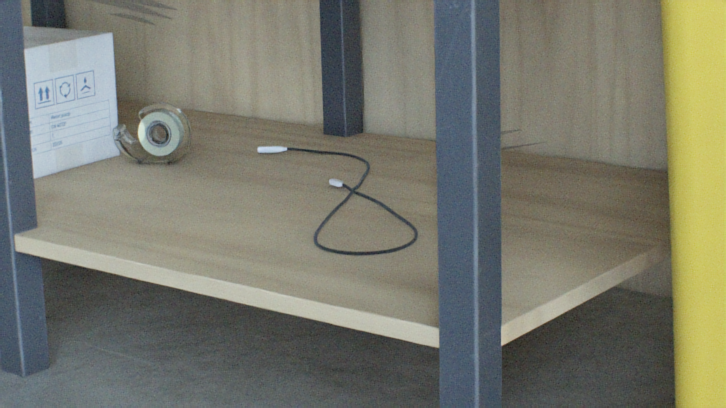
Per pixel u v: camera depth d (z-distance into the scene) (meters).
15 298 1.651
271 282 1.446
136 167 1.935
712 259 1.191
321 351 1.734
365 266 1.488
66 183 1.862
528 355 1.701
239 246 1.569
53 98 1.900
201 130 2.149
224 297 1.456
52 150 1.910
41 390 1.635
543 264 1.476
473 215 1.252
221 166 1.926
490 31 1.233
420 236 1.586
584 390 1.592
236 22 2.232
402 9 2.044
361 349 1.737
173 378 1.662
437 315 1.338
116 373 1.681
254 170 1.899
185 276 1.484
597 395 1.577
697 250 1.198
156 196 1.785
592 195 1.730
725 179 1.167
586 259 1.488
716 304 1.199
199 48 2.289
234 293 1.447
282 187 1.809
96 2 2.407
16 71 1.610
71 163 1.939
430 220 1.646
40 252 1.615
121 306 1.912
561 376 1.634
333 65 2.062
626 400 1.561
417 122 2.068
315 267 1.489
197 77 2.304
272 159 1.956
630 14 1.837
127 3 2.364
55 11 2.413
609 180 1.797
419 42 2.039
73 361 1.721
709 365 1.216
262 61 2.217
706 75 1.155
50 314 1.888
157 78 2.357
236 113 2.270
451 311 1.286
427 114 2.055
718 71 1.148
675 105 1.184
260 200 1.752
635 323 1.793
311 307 1.390
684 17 1.156
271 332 1.802
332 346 1.749
